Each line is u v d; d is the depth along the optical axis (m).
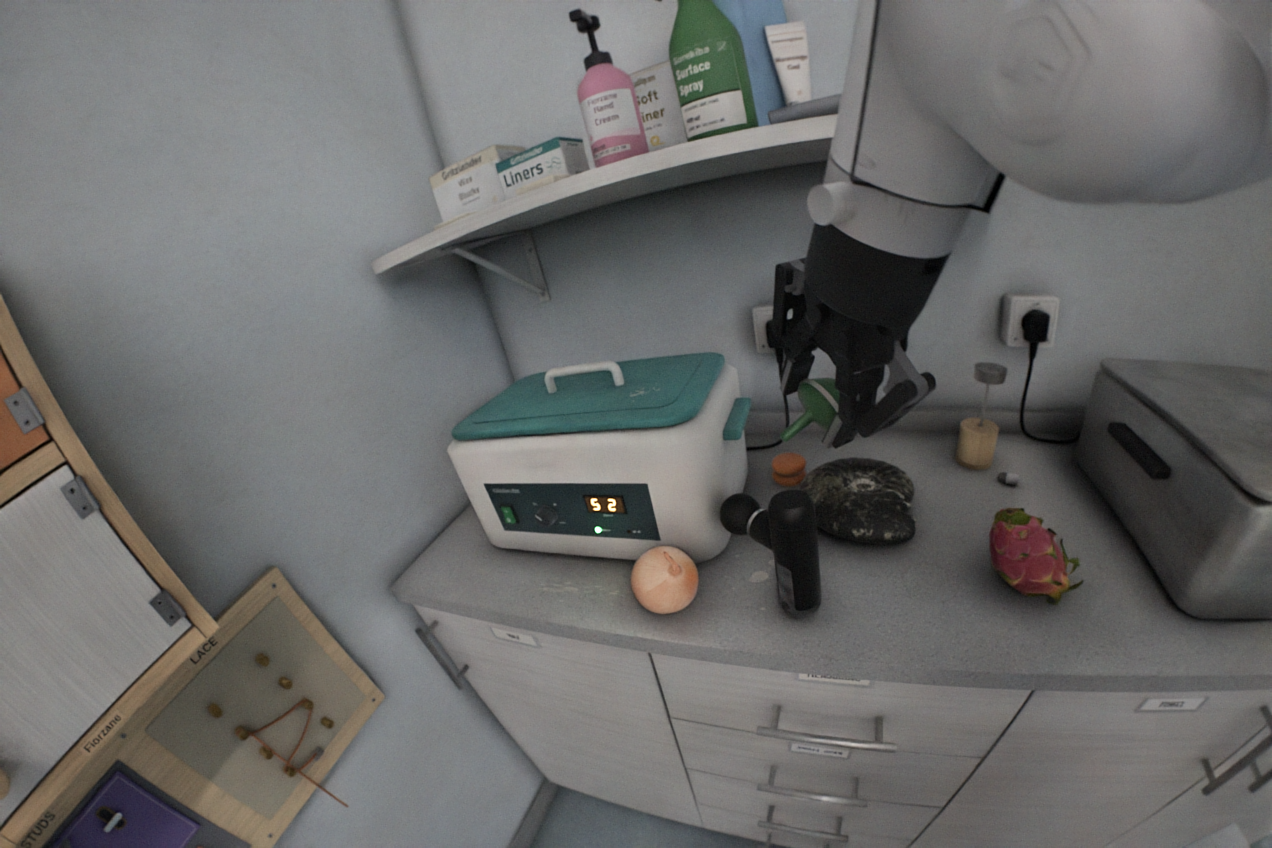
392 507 0.724
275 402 0.527
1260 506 0.199
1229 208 0.292
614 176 0.435
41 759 0.193
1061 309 0.512
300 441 0.567
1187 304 0.398
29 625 0.201
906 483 0.542
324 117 0.509
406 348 0.730
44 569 0.215
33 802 0.178
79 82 0.216
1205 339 0.405
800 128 0.343
